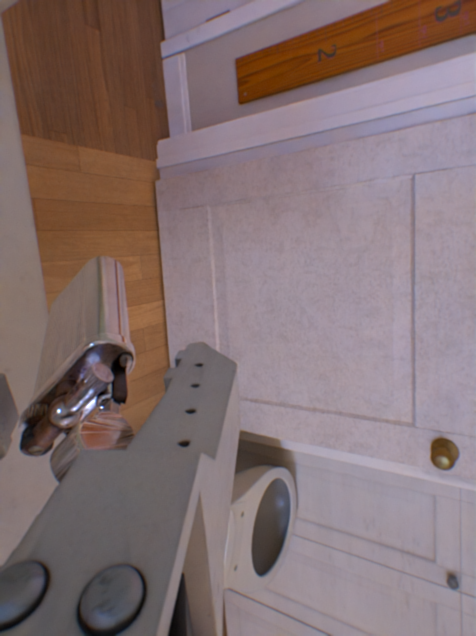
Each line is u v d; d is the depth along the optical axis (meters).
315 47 1.186
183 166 1.409
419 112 1.013
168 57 1.466
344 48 1.146
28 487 0.249
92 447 0.073
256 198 1.235
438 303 1.010
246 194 1.250
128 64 1.342
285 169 1.173
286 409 1.278
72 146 1.171
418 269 1.024
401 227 1.036
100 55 1.249
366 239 1.082
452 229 0.973
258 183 1.224
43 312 0.255
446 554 1.289
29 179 1.066
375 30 1.099
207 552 0.061
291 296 1.218
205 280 1.376
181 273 1.426
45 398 0.102
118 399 0.093
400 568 1.377
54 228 1.127
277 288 1.239
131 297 1.366
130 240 1.358
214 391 0.088
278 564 1.396
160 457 0.056
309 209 1.153
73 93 1.172
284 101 1.276
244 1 1.290
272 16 1.252
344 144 1.078
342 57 1.153
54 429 0.093
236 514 1.154
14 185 0.238
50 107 1.113
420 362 1.051
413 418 1.082
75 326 0.112
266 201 1.224
